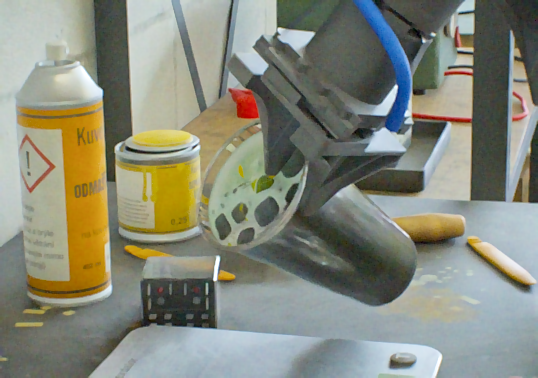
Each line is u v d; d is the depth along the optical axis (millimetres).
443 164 1594
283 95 836
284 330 1072
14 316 1110
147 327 1033
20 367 1014
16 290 1166
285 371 953
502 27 1389
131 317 1104
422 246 1256
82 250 1118
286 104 833
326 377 942
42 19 1370
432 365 958
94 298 1134
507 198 1445
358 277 1001
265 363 966
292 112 830
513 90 1955
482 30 1394
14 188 1327
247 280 1180
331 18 848
